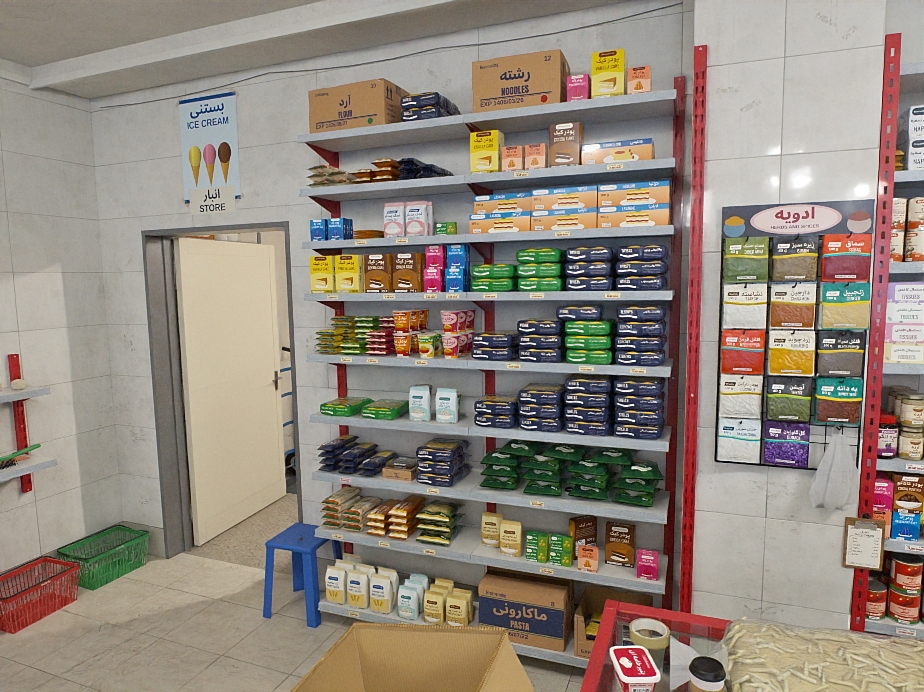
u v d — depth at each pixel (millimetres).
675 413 2649
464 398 3042
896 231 2048
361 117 2746
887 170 2015
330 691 1226
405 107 2659
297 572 3489
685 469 2342
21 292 3410
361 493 3332
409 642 1292
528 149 2486
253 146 3346
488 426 2676
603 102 2336
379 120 2711
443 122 2584
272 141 3294
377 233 2811
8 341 3353
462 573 3156
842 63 2030
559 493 2629
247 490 4613
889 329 2084
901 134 2087
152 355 3792
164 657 2895
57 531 3641
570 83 2390
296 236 3303
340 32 2835
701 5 2167
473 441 3050
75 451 3739
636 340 2401
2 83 3278
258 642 3012
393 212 2737
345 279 2866
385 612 2997
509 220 2537
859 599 2188
